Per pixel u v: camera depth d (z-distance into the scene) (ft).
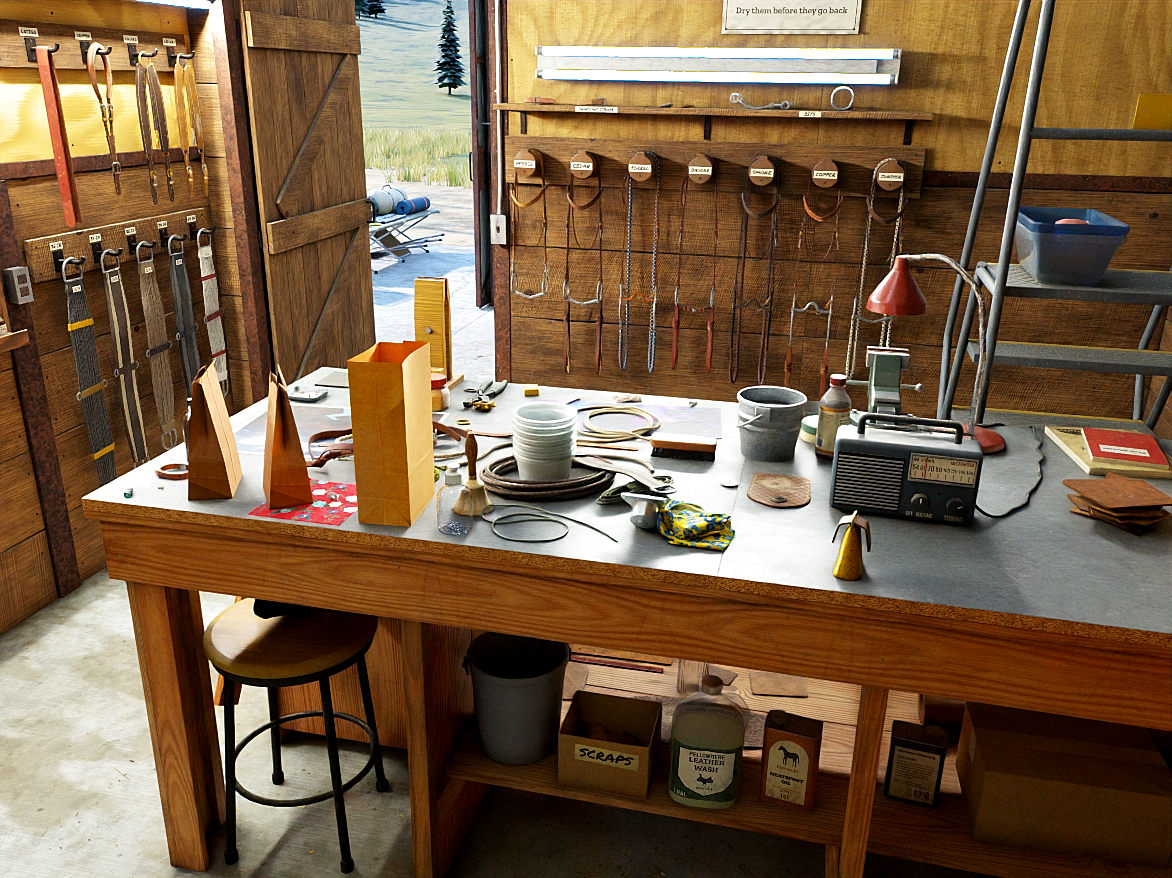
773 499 6.514
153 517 6.330
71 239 10.961
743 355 12.428
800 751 6.678
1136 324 11.261
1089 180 10.868
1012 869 6.392
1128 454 7.247
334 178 15.636
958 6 10.611
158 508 6.296
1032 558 5.827
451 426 7.742
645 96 11.652
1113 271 8.950
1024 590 5.455
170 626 6.797
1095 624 5.132
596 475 6.619
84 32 10.872
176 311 12.563
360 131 16.431
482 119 24.717
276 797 8.325
